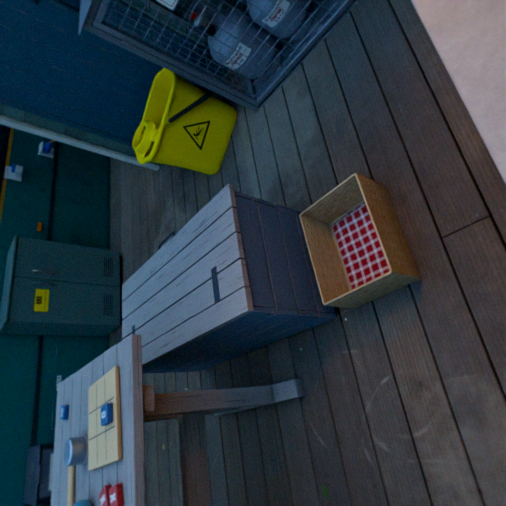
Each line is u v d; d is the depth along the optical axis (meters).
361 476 1.246
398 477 1.150
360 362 1.312
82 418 1.281
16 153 3.555
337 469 1.321
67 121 2.476
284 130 1.829
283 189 1.771
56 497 1.383
